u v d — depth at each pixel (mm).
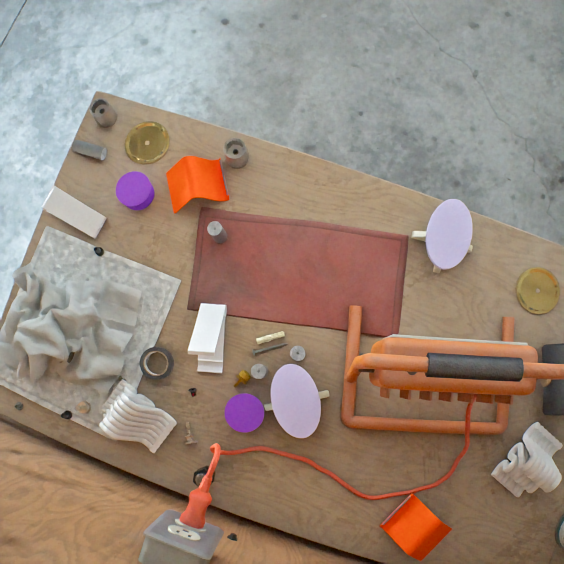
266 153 925
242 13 1965
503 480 833
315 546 858
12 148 1906
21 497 605
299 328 884
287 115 1904
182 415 867
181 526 627
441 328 881
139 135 932
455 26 1949
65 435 864
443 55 1931
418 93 1911
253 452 858
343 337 881
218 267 897
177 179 894
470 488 845
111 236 909
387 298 886
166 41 1953
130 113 939
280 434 862
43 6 1990
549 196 1854
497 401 767
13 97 1935
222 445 860
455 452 853
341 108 1905
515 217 1845
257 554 731
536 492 841
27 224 1864
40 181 1886
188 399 871
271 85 1921
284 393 815
